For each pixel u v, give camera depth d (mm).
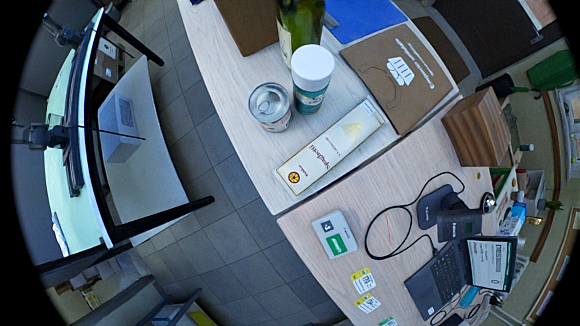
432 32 1249
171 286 1079
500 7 477
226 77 417
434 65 411
